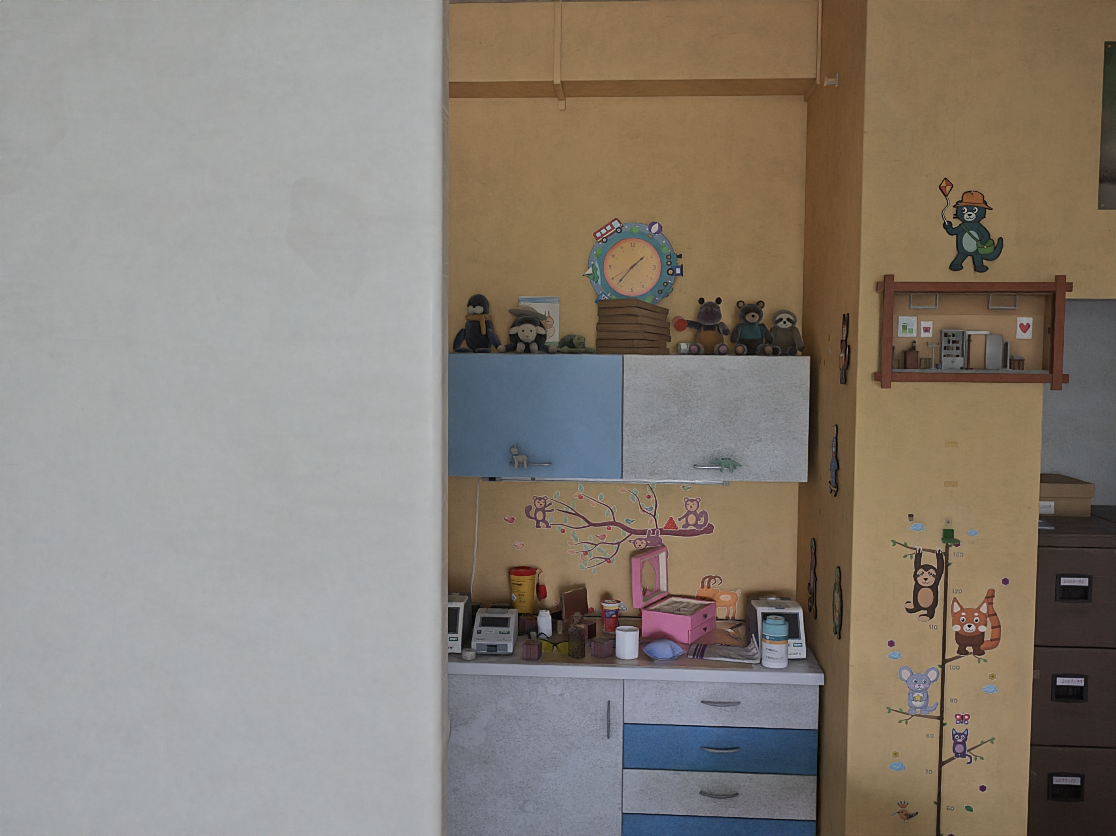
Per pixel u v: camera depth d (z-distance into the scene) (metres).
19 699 0.298
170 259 0.287
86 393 0.291
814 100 3.644
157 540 0.292
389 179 0.281
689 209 3.851
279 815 0.295
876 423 2.899
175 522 0.291
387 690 0.290
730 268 3.854
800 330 3.850
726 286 3.859
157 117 0.285
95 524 0.293
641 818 3.381
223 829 0.296
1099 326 3.772
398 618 0.289
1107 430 3.793
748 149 3.823
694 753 3.356
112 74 0.285
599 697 3.367
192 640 0.293
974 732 2.933
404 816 0.292
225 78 0.283
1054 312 2.786
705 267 3.860
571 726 3.379
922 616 2.922
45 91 0.286
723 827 3.364
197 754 0.295
